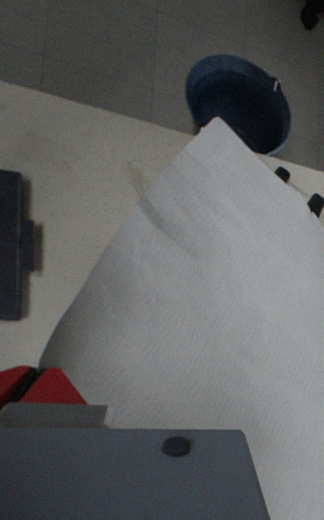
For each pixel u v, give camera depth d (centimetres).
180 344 20.7
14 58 112.6
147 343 18.5
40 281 29.0
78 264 30.2
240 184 27.3
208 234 24.1
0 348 27.6
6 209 27.4
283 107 122.3
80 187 30.8
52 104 30.7
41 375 12.4
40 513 6.4
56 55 117.2
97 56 122.0
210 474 8.3
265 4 149.0
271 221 28.6
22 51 113.6
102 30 123.5
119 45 125.1
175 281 20.7
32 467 7.3
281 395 25.4
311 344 28.0
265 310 26.6
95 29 122.6
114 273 16.5
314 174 39.8
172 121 129.4
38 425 9.0
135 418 18.3
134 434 8.9
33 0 116.3
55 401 10.6
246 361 24.6
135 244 18.1
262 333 26.0
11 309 26.9
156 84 128.6
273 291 27.3
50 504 6.6
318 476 24.7
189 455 8.7
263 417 24.2
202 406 21.7
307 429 25.5
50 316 29.0
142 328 18.2
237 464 8.8
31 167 29.6
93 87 120.5
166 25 132.2
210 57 112.2
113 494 7.1
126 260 17.3
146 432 9.1
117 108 122.7
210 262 23.8
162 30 131.4
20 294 28.0
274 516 22.5
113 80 123.2
